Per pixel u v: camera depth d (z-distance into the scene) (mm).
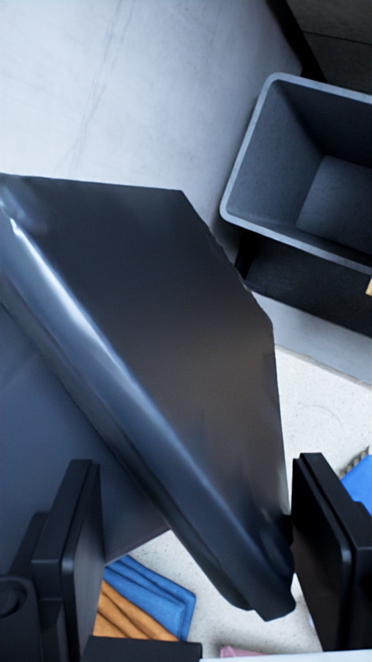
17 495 130
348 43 1074
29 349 120
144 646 55
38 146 653
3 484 130
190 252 218
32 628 76
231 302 236
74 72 658
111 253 126
